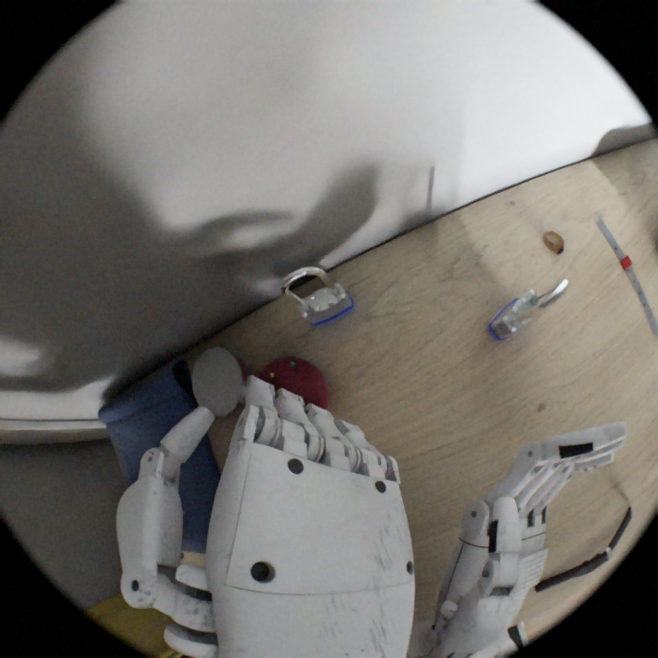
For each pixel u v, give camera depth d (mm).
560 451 62
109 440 609
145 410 250
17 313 83
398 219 198
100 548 323
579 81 60
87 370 200
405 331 199
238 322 252
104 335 167
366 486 78
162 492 60
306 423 102
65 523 276
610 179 143
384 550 55
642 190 118
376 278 217
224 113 73
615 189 139
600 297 141
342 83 76
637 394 104
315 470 72
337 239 195
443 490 158
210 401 217
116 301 141
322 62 64
